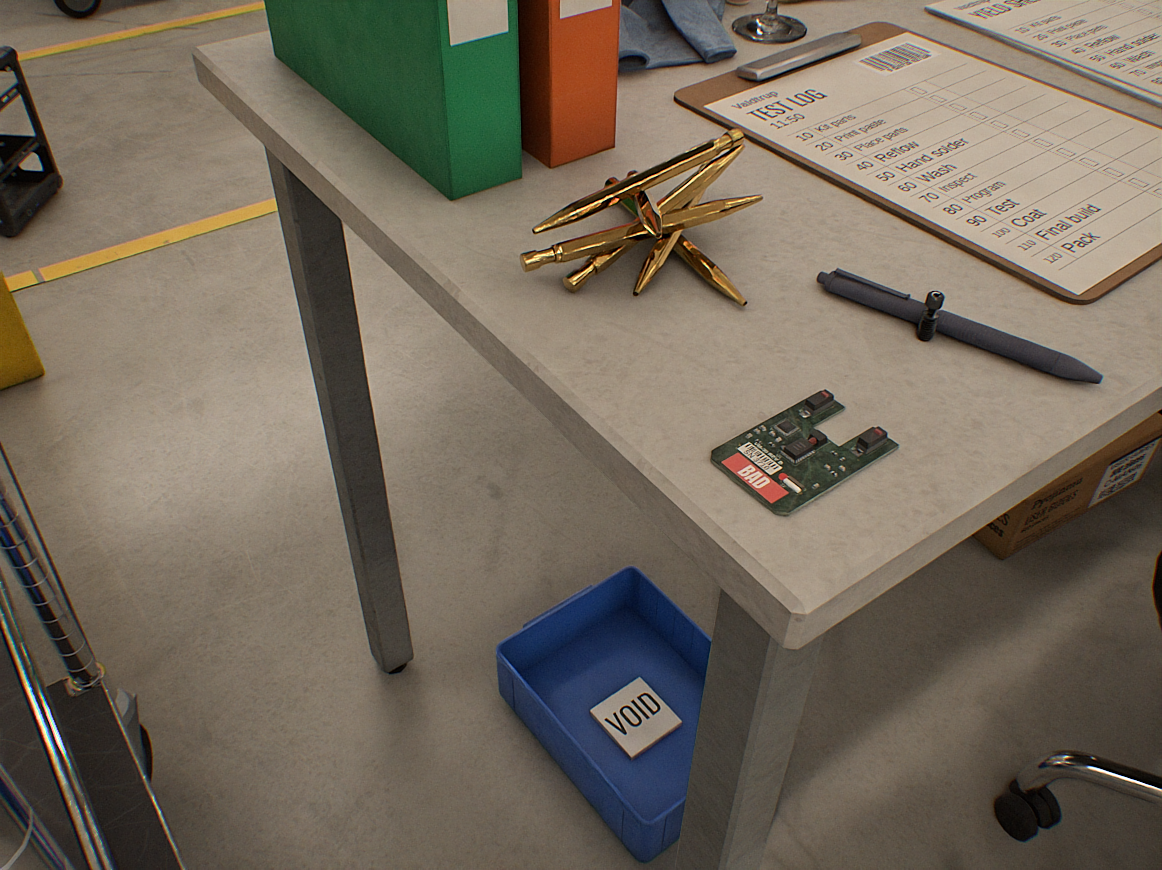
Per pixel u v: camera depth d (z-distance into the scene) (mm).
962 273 548
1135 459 1441
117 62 2588
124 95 2447
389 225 578
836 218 589
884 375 483
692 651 1232
